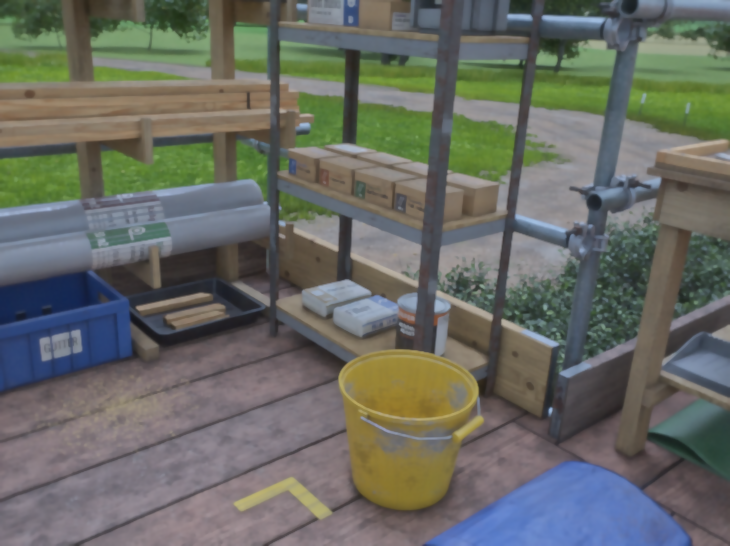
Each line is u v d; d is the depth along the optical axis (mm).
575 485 1591
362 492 1618
